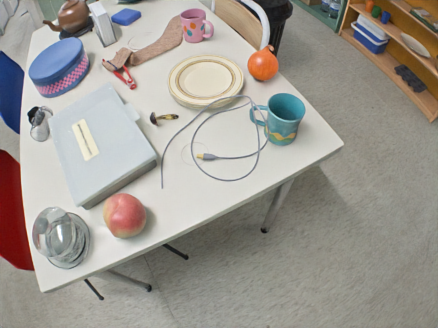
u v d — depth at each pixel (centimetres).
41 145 58.2
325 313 101.8
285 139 55.7
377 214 125.8
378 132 153.7
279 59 186.8
